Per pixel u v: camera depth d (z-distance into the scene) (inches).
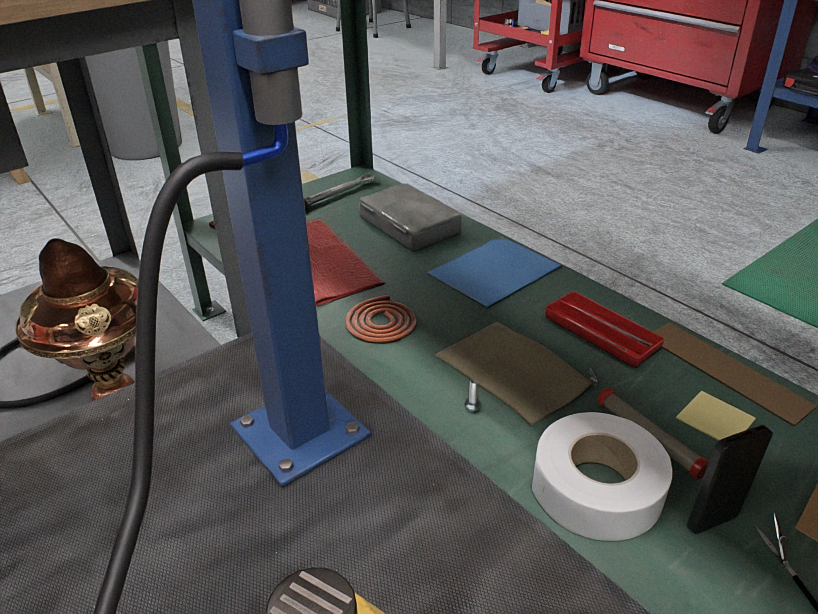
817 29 95.30
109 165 49.35
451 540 19.57
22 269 67.16
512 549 19.28
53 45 24.12
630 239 69.80
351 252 51.06
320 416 22.42
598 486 29.85
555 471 30.56
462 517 20.23
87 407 24.46
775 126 96.52
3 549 19.46
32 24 23.40
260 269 18.34
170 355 42.70
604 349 40.93
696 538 29.91
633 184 80.77
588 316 42.87
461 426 36.02
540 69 121.48
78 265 30.91
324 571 10.61
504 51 132.18
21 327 31.51
